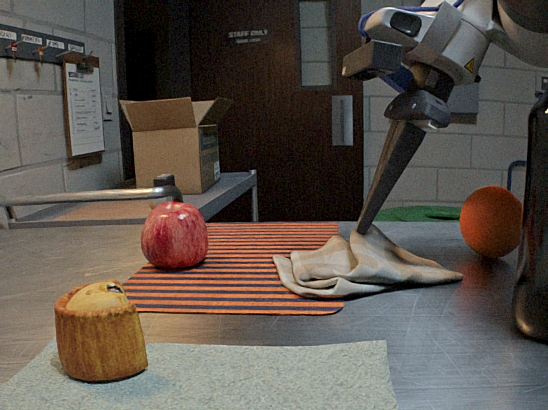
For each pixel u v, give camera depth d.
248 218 2.692
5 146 0.997
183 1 2.381
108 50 1.496
